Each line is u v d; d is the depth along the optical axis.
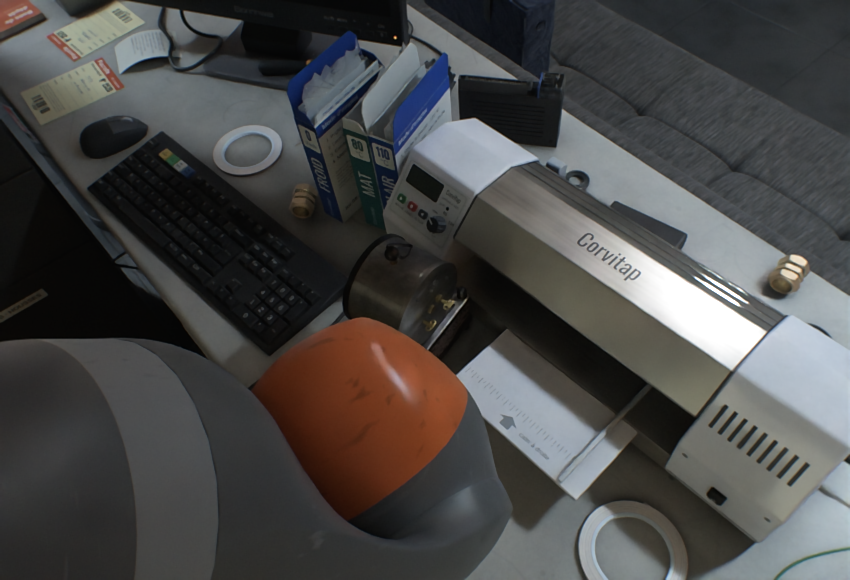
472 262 0.891
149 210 1.044
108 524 0.225
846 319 0.869
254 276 0.964
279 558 0.285
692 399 0.685
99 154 1.126
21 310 1.304
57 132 1.175
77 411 0.235
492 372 0.802
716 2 2.631
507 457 0.806
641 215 0.946
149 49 1.253
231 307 0.939
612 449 0.742
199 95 1.200
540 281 0.770
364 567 0.320
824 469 0.626
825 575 0.715
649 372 0.707
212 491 0.259
